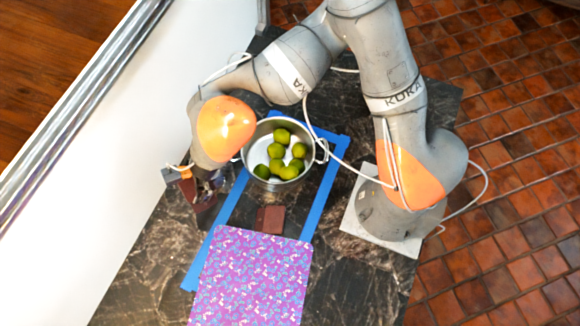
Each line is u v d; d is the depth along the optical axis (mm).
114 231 1087
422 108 839
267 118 1315
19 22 1561
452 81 2447
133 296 1168
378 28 722
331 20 792
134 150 1032
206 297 1172
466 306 1893
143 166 1110
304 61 774
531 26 2656
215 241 1242
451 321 1863
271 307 1166
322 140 1293
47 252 843
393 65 779
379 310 1175
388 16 717
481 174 2193
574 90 2447
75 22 1570
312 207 1301
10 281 767
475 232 2047
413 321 1858
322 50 808
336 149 1393
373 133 1426
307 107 1462
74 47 1518
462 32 2621
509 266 1980
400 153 861
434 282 1935
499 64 2519
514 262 1989
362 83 848
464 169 913
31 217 758
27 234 764
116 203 1043
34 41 1524
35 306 871
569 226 2077
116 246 1130
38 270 836
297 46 776
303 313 1164
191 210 1284
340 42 839
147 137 1072
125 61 797
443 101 1493
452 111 1476
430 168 865
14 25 1554
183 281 1191
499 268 1975
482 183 2164
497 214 2093
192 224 1265
